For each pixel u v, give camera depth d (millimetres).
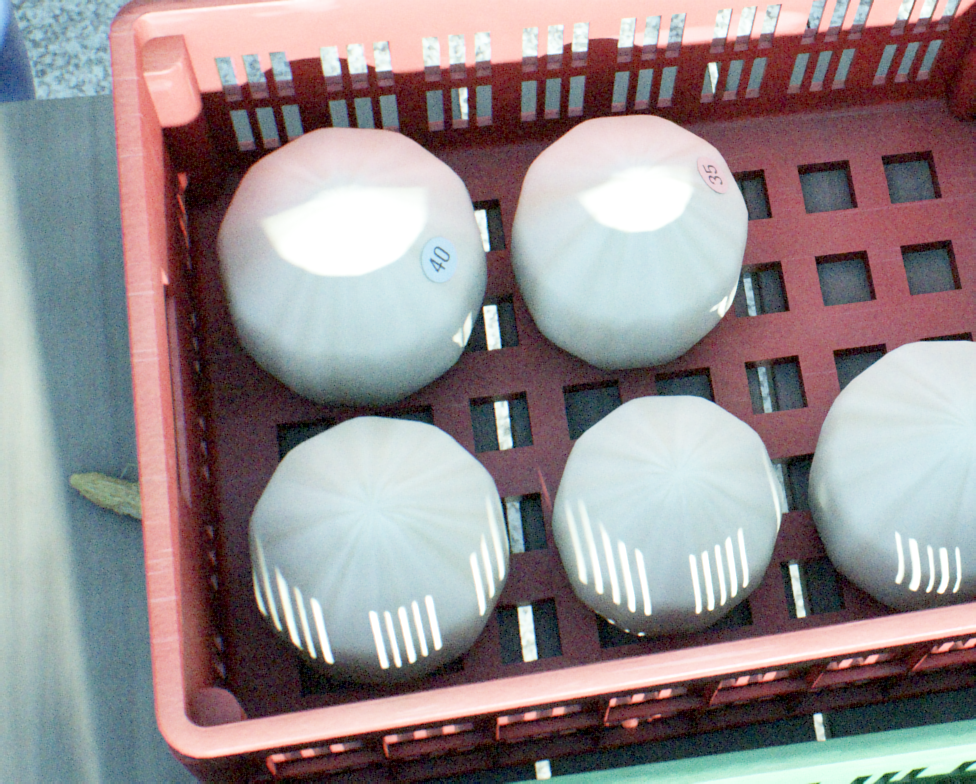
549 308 909
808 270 1006
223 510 918
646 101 1013
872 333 999
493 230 1001
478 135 991
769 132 1030
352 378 883
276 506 834
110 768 883
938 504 860
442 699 750
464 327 906
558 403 961
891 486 865
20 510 916
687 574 854
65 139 983
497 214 1004
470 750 878
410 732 768
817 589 961
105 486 913
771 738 932
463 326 903
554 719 838
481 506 850
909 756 771
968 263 1021
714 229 905
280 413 939
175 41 847
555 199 896
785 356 988
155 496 760
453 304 882
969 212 1032
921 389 876
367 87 924
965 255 1023
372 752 822
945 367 887
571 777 747
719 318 948
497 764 886
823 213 1019
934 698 950
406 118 960
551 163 909
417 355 886
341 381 886
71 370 943
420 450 846
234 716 753
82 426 934
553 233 894
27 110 985
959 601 903
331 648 826
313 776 863
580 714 841
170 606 747
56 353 945
